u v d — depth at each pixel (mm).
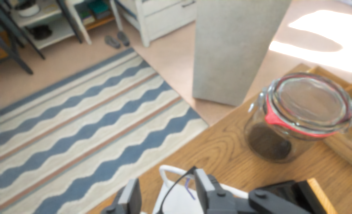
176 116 1303
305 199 219
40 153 1228
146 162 1128
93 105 1430
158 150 1167
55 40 1776
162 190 322
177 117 1298
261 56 881
